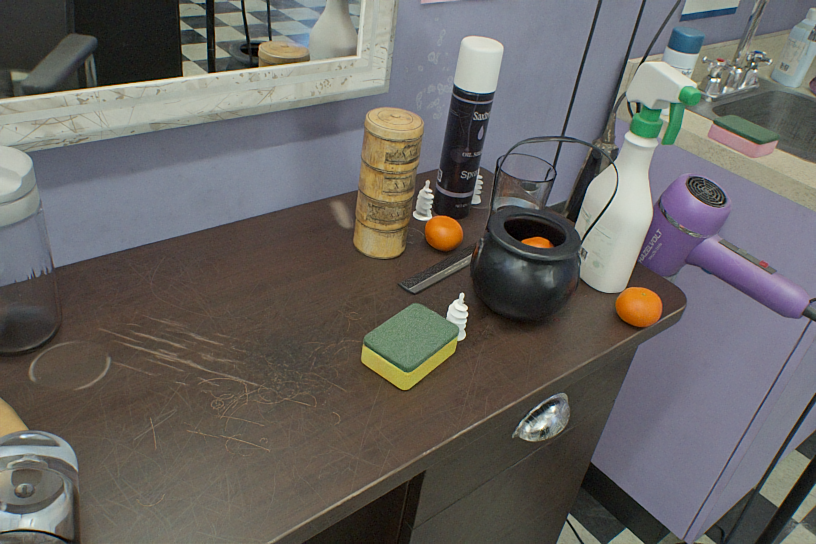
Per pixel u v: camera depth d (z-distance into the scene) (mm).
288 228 927
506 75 1127
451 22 993
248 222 927
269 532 559
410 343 718
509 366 758
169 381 677
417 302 831
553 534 1179
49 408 632
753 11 1347
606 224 858
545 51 1158
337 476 611
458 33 1012
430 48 993
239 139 868
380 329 730
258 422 649
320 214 967
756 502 1733
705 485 1415
